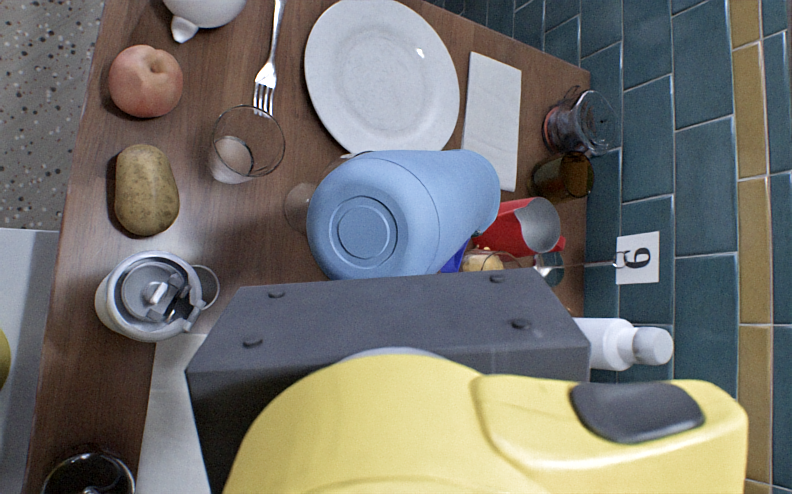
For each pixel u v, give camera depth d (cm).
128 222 59.4
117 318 41.8
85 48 130.6
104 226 62.9
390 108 82.1
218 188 69.7
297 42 76.8
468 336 18.0
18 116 122.4
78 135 62.3
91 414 60.4
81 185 62.0
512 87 94.8
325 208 26.6
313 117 77.0
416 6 87.4
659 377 85.7
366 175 25.9
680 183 87.4
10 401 69.9
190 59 69.3
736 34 82.1
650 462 11.9
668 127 90.7
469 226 33.2
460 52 90.9
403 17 83.7
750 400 73.1
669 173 89.4
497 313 19.5
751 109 78.7
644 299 90.1
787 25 76.0
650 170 92.6
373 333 18.6
